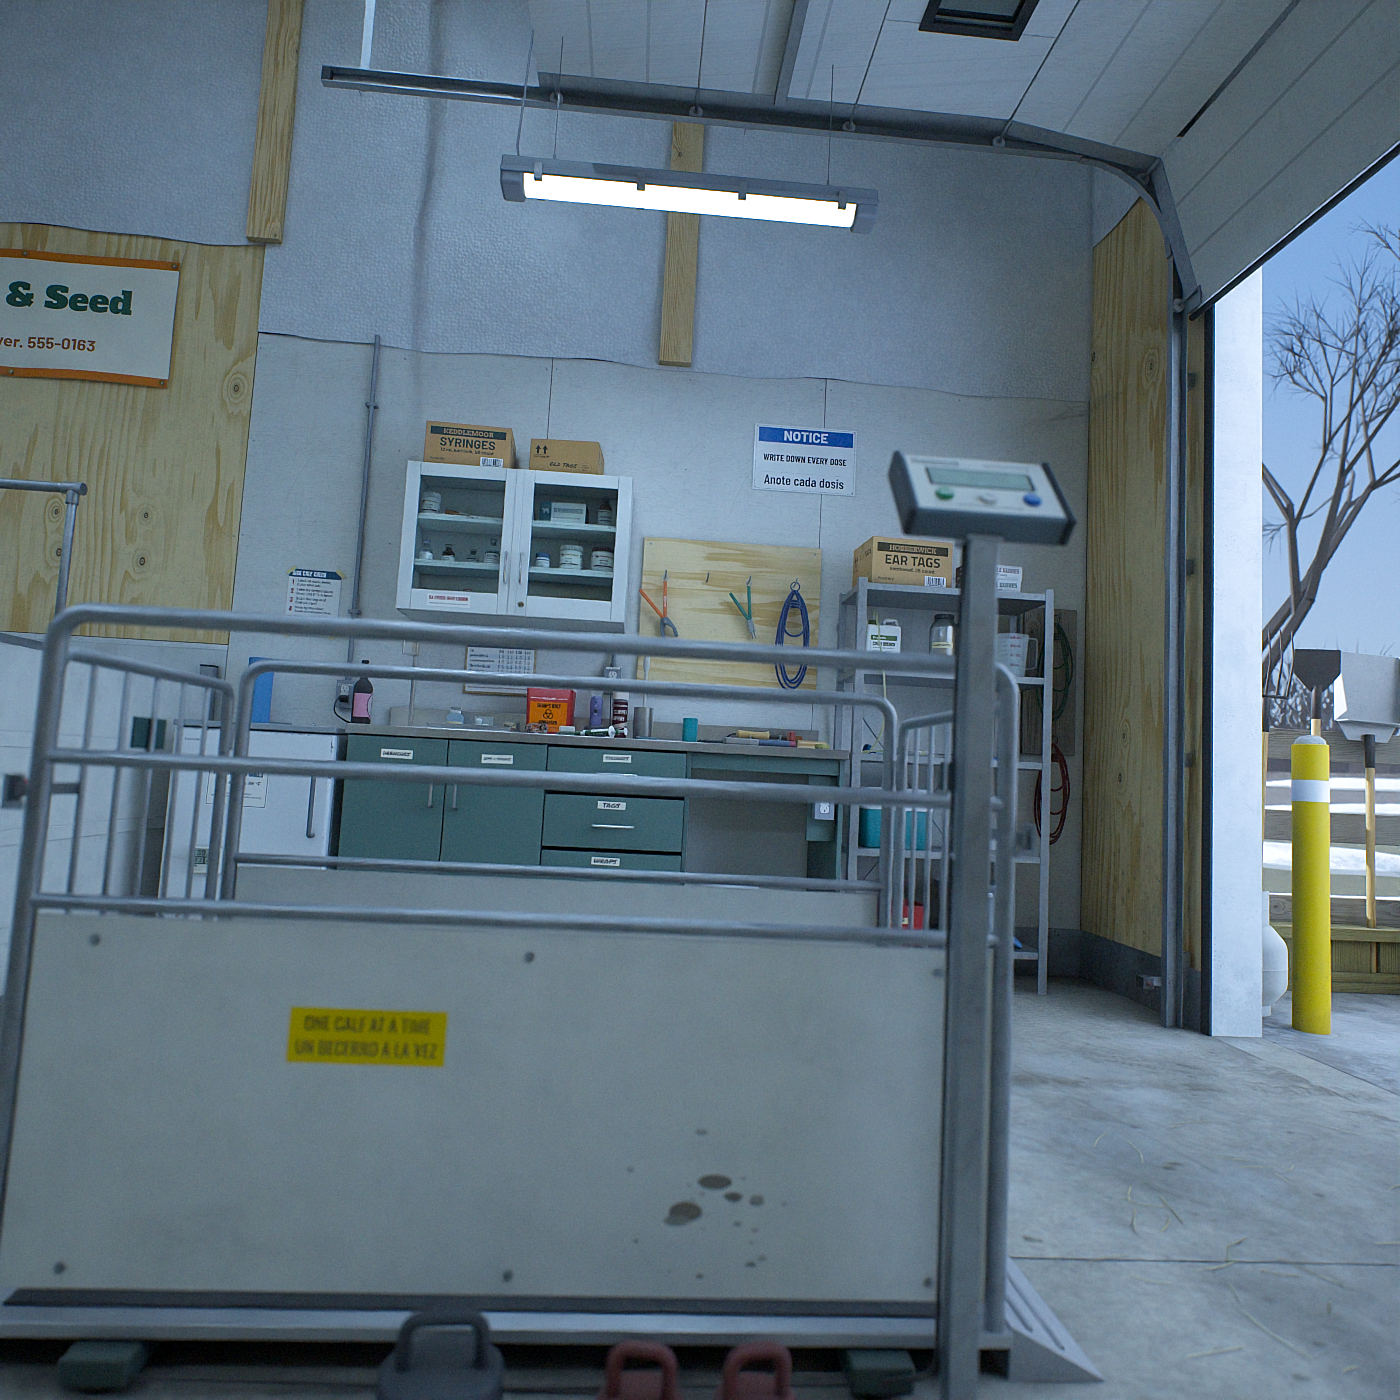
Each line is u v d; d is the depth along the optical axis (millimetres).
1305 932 3236
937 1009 1254
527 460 4045
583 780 1241
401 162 4109
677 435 4101
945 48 3018
